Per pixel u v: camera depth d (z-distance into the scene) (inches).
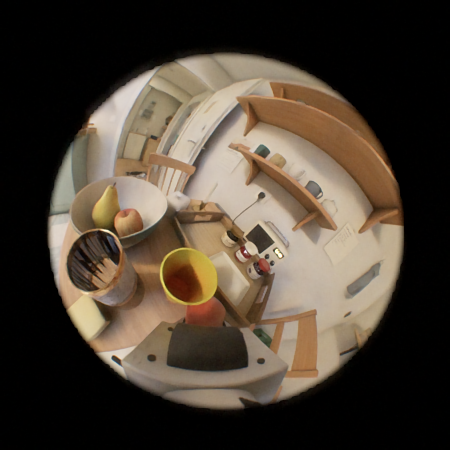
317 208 9.70
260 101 7.61
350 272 8.58
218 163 25.39
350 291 6.93
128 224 4.91
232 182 24.21
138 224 5.85
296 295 17.14
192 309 4.70
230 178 24.36
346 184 8.10
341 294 9.28
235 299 8.99
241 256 13.68
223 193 26.41
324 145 7.81
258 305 8.71
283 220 18.33
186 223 13.26
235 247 16.79
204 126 19.62
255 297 10.96
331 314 9.78
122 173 40.18
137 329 2.49
